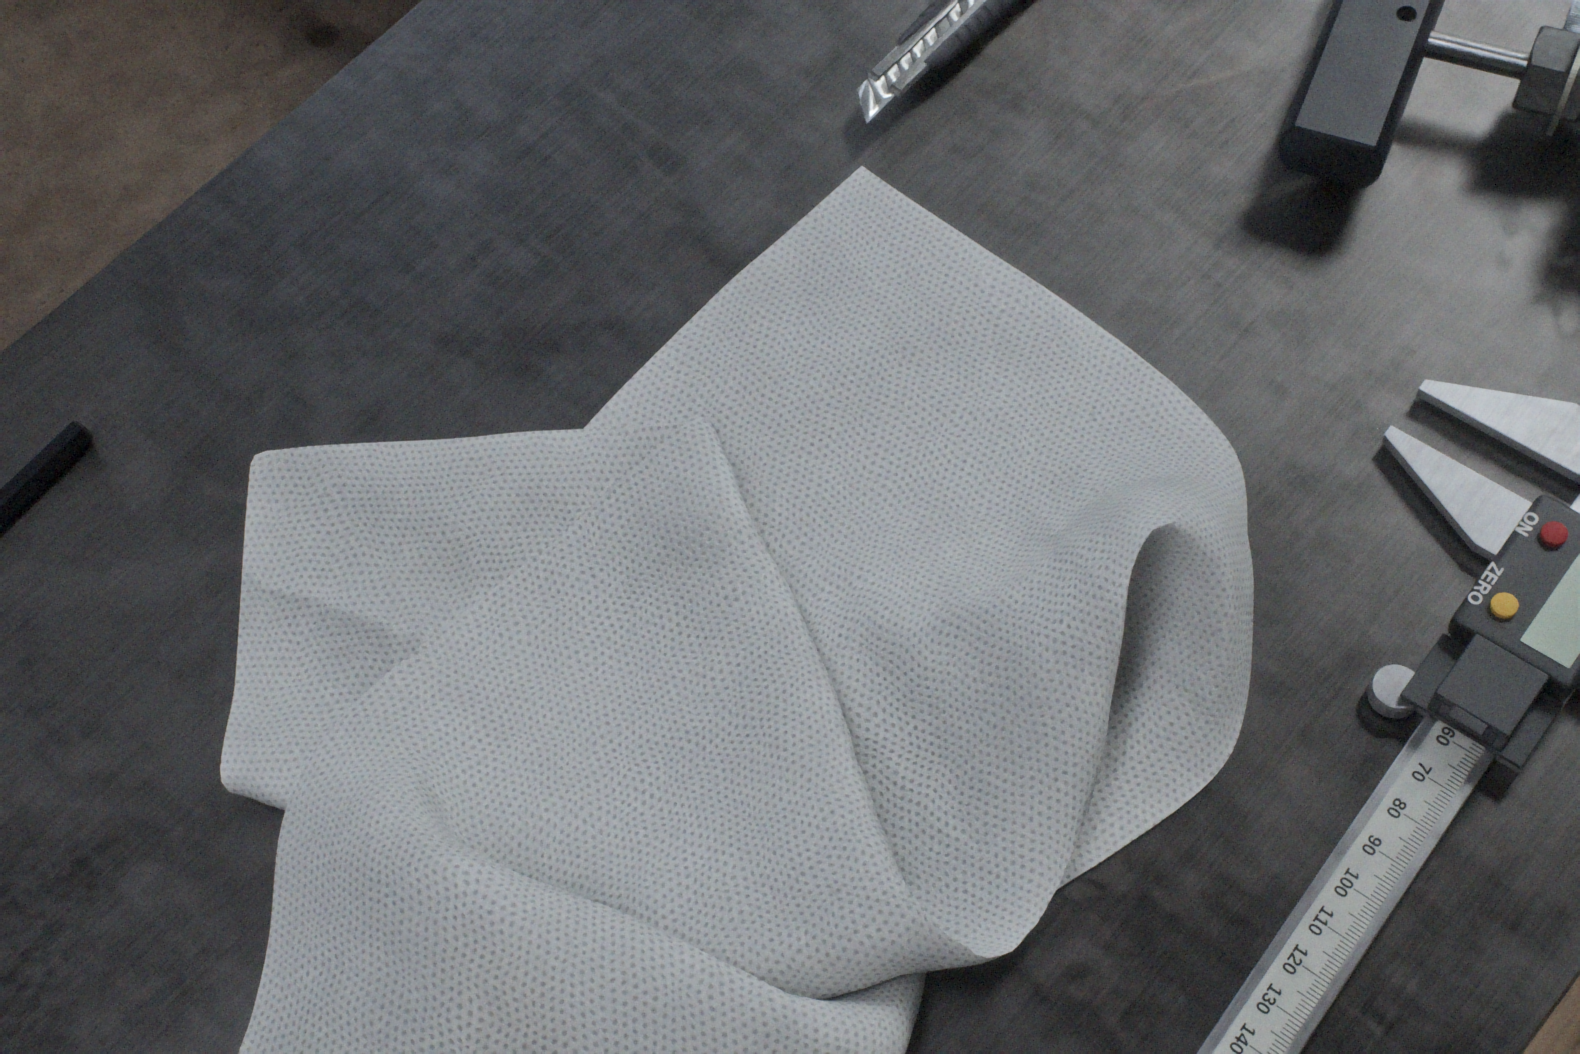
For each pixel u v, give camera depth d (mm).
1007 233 522
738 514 477
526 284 525
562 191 538
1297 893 440
